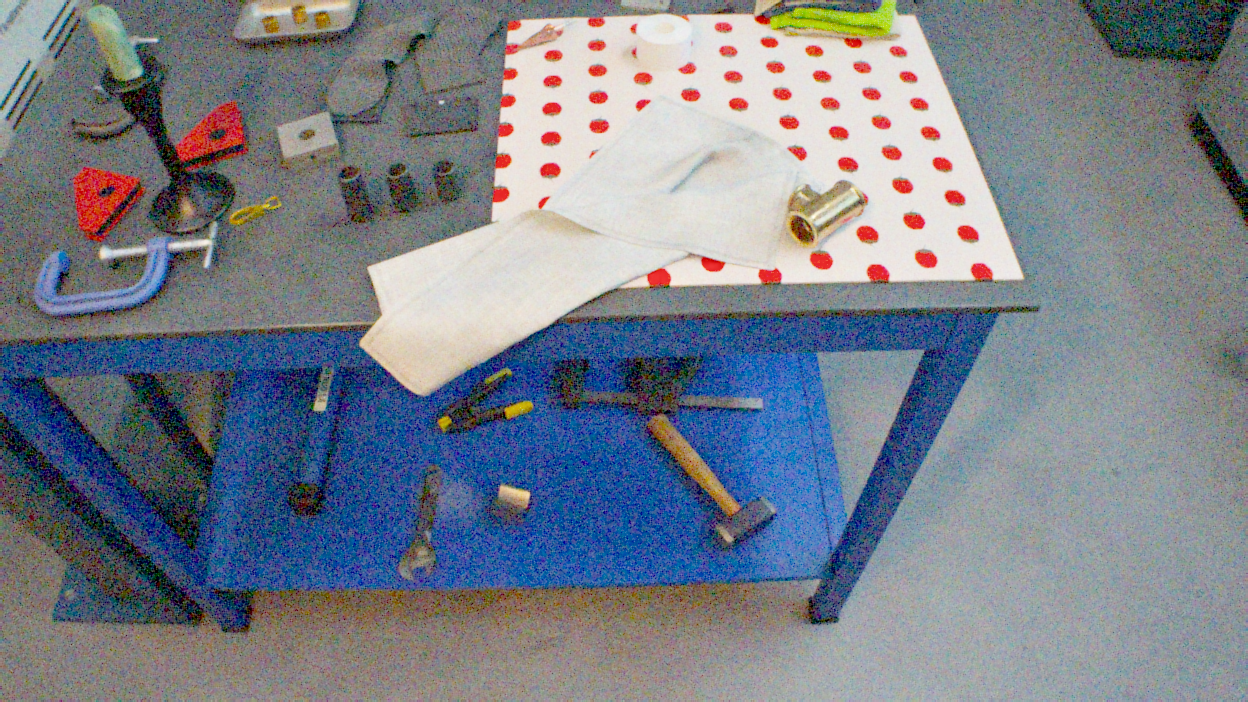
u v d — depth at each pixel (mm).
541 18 1127
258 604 1587
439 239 905
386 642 1544
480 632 1553
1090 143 2246
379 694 1491
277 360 894
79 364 892
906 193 923
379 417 1574
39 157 1013
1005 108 2328
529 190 937
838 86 1028
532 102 1021
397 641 1545
